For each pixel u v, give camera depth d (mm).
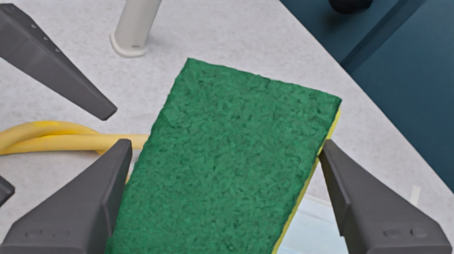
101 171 187
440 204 486
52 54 239
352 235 164
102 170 187
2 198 140
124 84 455
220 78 209
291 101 203
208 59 504
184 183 205
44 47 238
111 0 513
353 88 545
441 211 481
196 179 205
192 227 202
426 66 587
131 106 443
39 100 418
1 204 142
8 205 358
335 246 418
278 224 197
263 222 198
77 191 172
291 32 568
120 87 452
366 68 657
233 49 524
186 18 530
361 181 181
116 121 429
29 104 413
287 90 203
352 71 704
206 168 205
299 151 199
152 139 210
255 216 199
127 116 436
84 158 400
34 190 371
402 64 612
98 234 160
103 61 463
